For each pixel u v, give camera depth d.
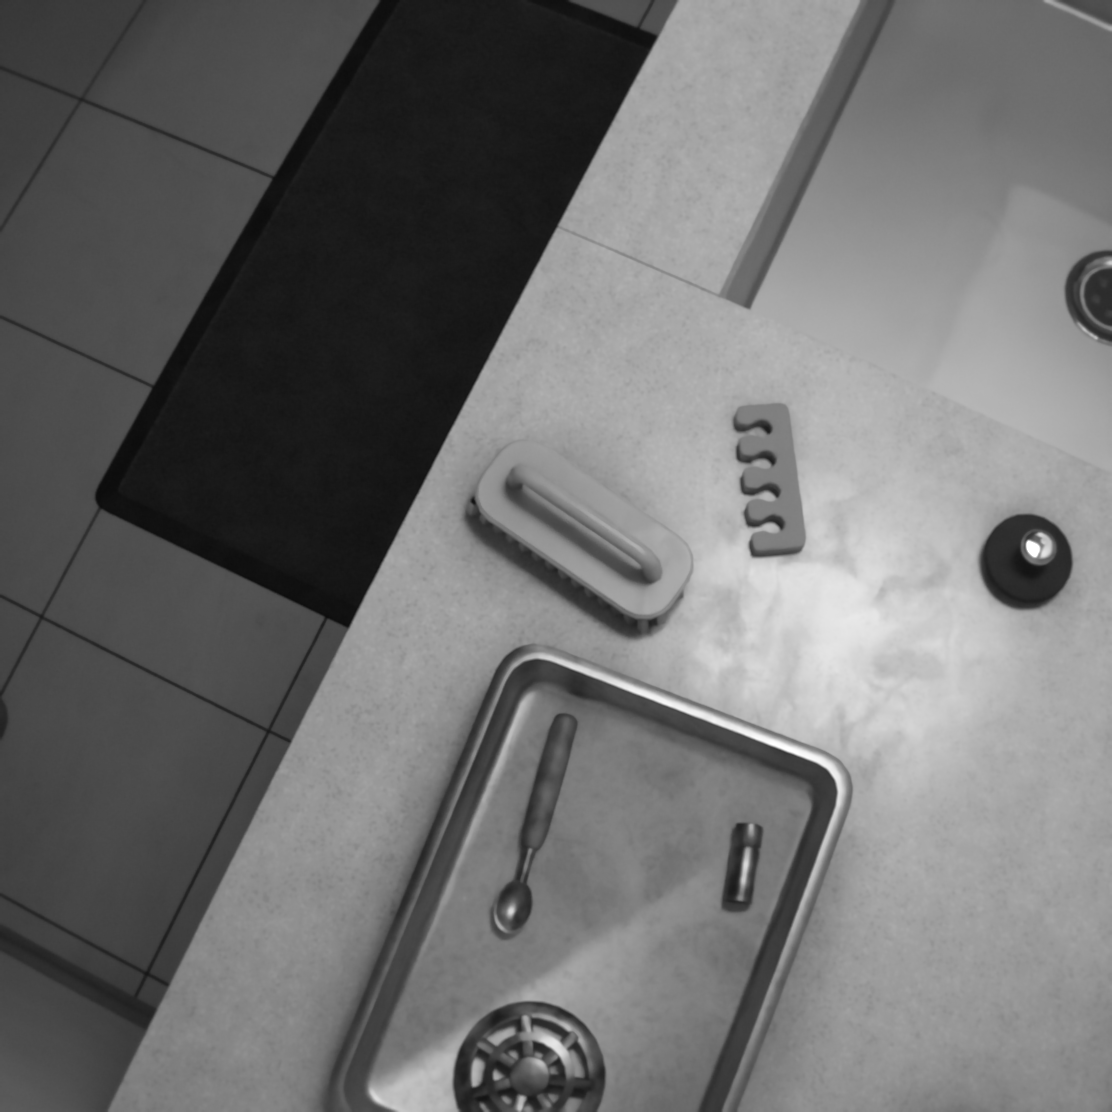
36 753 1.972
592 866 1.037
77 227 2.141
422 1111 1.002
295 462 2.050
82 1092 1.217
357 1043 0.976
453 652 1.075
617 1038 1.011
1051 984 1.017
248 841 1.047
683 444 1.107
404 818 1.049
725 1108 0.964
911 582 1.081
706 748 1.054
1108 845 1.037
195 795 1.958
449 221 2.126
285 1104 1.006
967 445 1.104
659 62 1.178
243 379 2.078
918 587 1.081
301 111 2.176
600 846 1.040
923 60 1.441
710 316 1.129
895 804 1.046
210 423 2.064
